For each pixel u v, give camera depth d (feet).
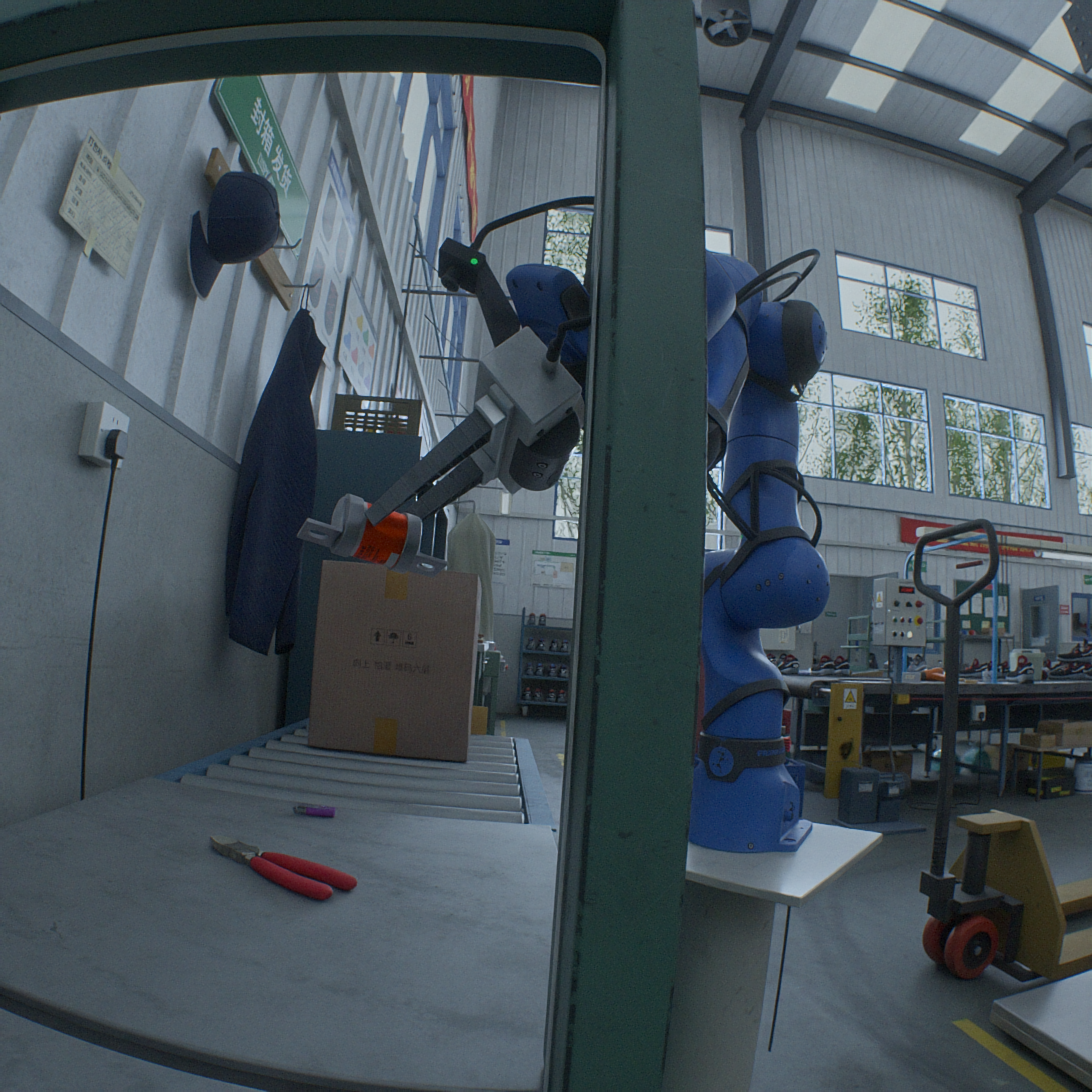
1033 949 4.557
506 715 27.345
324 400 7.725
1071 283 33.939
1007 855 5.216
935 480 31.138
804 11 24.404
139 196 3.139
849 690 11.552
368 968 1.462
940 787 5.325
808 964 5.572
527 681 28.537
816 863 2.455
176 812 2.449
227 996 1.207
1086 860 7.578
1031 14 22.240
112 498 3.325
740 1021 2.531
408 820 2.883
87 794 3.090
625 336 1.009
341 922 1.711
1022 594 30.661
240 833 2.347
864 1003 4.704
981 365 32.312
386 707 4.509
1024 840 5.026
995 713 15.690
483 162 26.581
